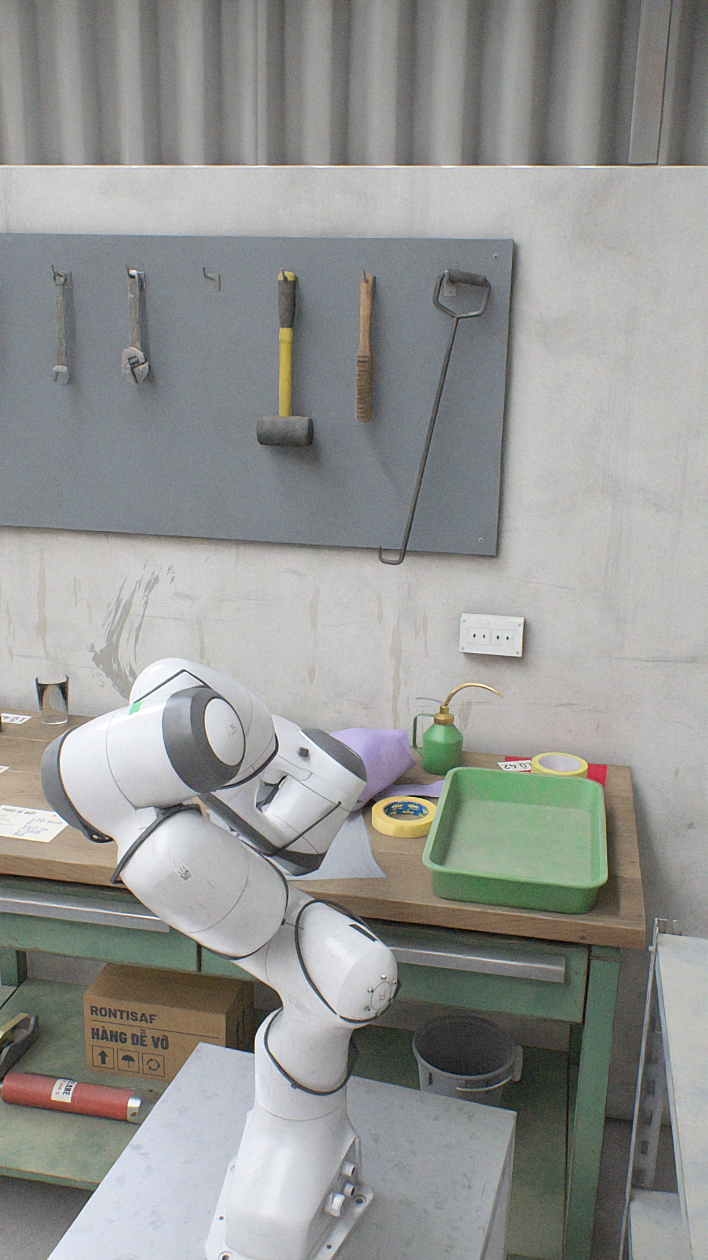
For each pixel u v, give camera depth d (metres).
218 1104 1.519
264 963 1.256
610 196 1.972
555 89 1.966
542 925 1.672
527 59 1.940
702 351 2.012
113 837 1.118
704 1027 1.291
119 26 2.062
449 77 1.971
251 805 1.321
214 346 2.154
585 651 2.202
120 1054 2.279
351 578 2.252
